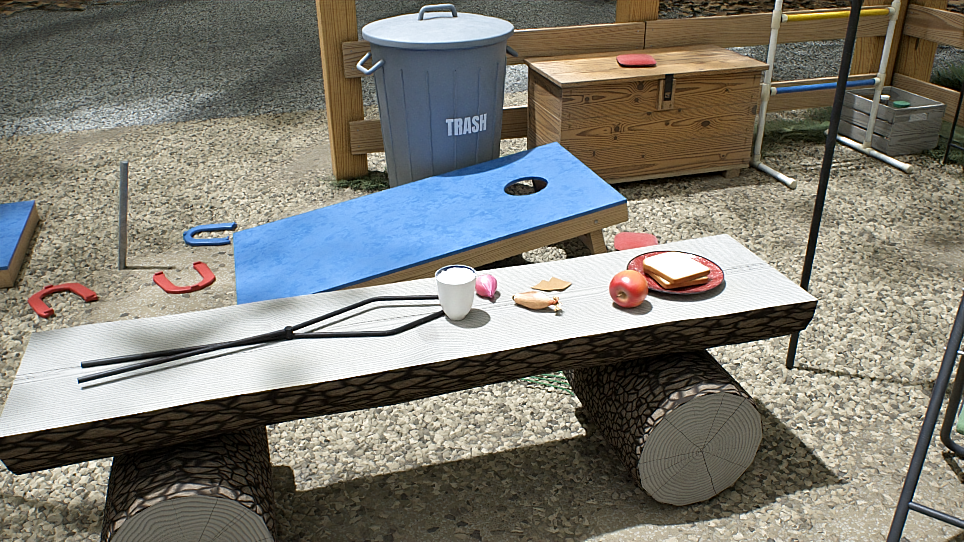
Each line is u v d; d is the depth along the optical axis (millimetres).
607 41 3584
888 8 3499
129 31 6722
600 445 1947
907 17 3983
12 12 7435
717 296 1674
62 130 4278
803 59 5556
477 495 1799
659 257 1762
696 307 1635
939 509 1745
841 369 2225
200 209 3301
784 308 1645
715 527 1707
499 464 1891
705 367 1710
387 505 1775
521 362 1536
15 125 4368
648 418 1637
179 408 1365
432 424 2031
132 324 1599
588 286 1719
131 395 1386
